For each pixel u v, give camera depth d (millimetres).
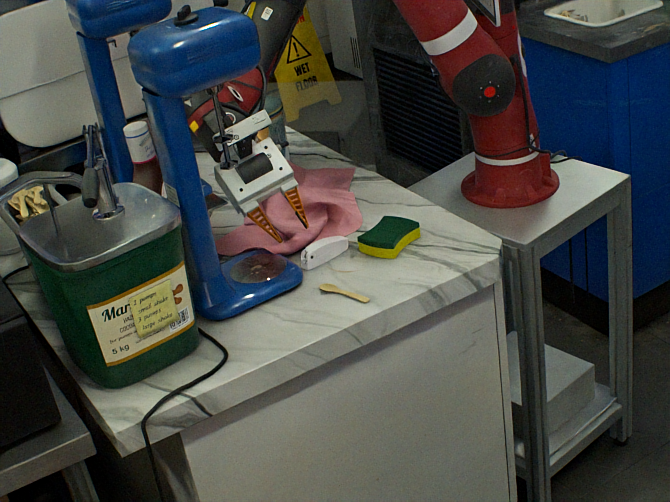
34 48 1947
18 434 1444
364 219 1846
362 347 1617
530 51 2754
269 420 1574
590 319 3022
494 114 1951
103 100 1867
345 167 2045
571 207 2142
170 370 1528
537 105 2819
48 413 1457
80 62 2005
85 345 1471
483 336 1746
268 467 1606
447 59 1865
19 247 1935
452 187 2299
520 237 2067
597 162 2691
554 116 2773
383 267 1694
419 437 1754
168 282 1476
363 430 1681
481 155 2187
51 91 1996
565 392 2419
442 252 1707
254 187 1690
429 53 1883
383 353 1643
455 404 1770
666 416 2642
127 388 1503
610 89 2540
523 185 2188
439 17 1817
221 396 1487
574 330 3038
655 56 2577
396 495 1777
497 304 1738
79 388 1536
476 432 1824
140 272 1443
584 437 2421
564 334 3029
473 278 1658
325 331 1558
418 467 1780
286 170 1705
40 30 1941
